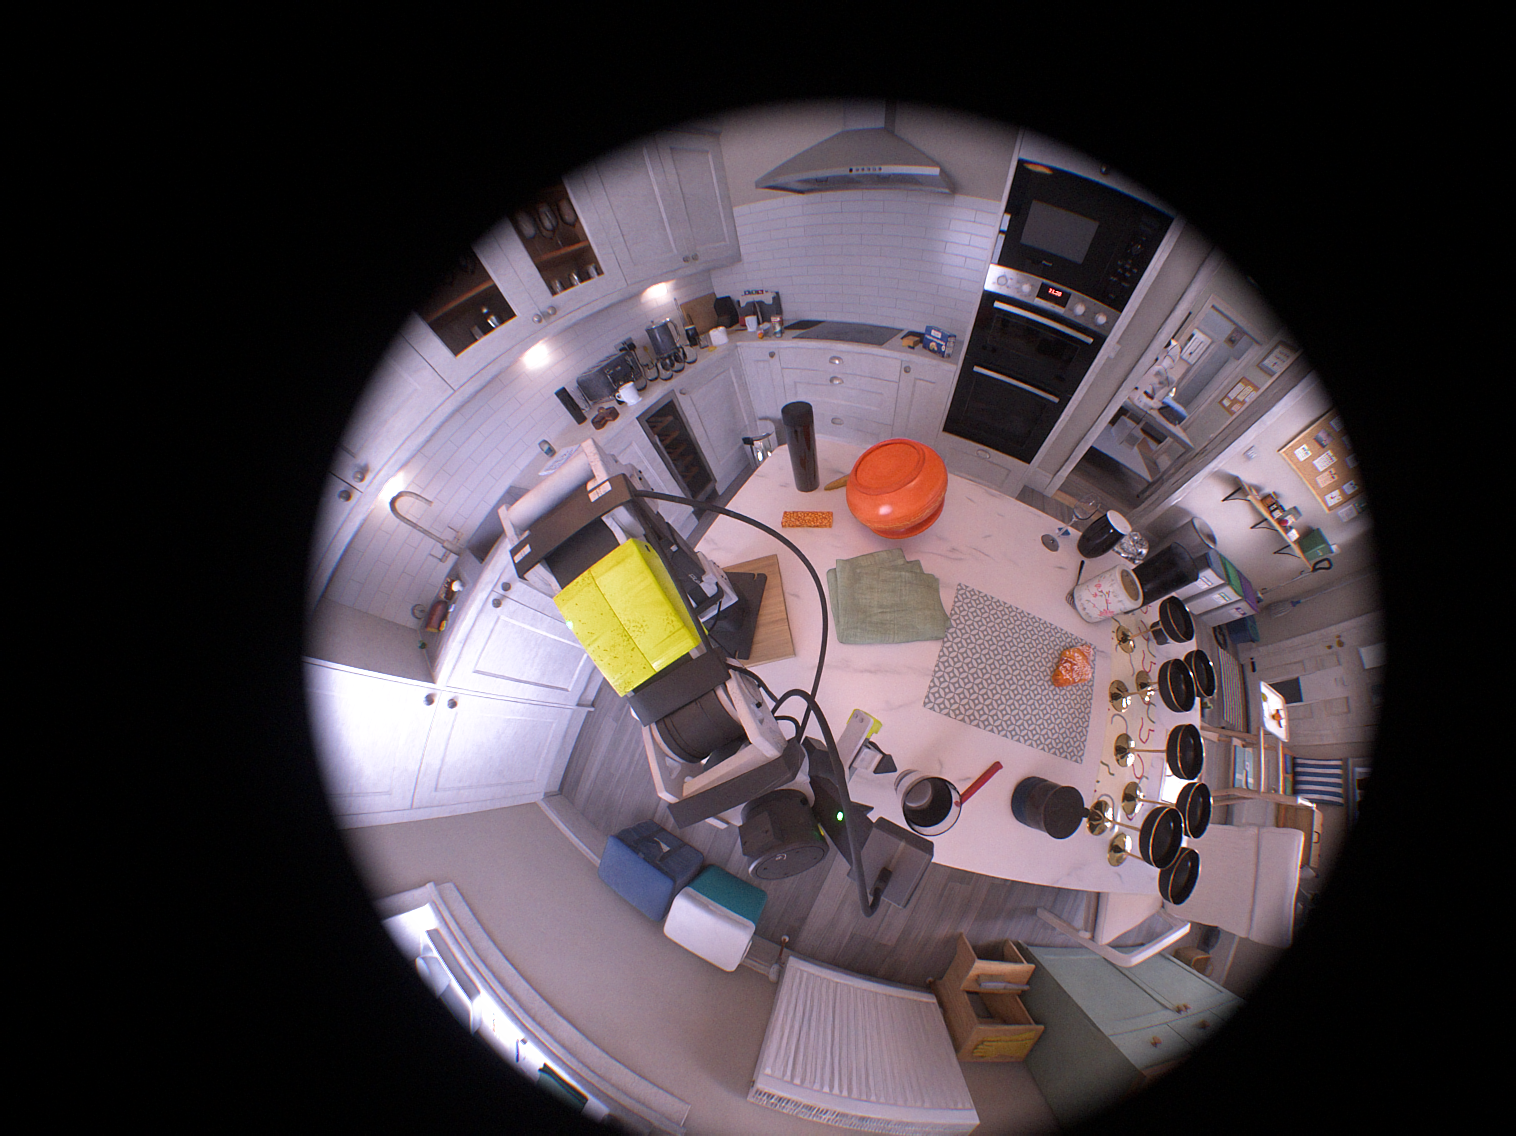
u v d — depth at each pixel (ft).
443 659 1.541
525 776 2.862
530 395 2.129
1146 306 1.511
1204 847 1.699
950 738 1.420
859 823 0.499
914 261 2.552
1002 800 1.294
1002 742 1.403
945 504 1.968
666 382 3.090
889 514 1.433
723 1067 0.948
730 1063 1.014
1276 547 2.572
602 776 3.866
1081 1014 1.201
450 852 1.174
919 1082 0.971
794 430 1.459
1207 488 3.155
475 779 1.977
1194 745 0.905
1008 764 1.360
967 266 2.357
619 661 0.432
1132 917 1.892
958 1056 1.325
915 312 3.480
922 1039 1.548
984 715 1.435
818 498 1.979
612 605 0.408
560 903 1.820
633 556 0.403
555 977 0.988
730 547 1.836
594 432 2.699
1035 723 1.409
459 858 1.223
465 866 1.217
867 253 2.597
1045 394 2.810
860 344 3.340
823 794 0.635
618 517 0.376
